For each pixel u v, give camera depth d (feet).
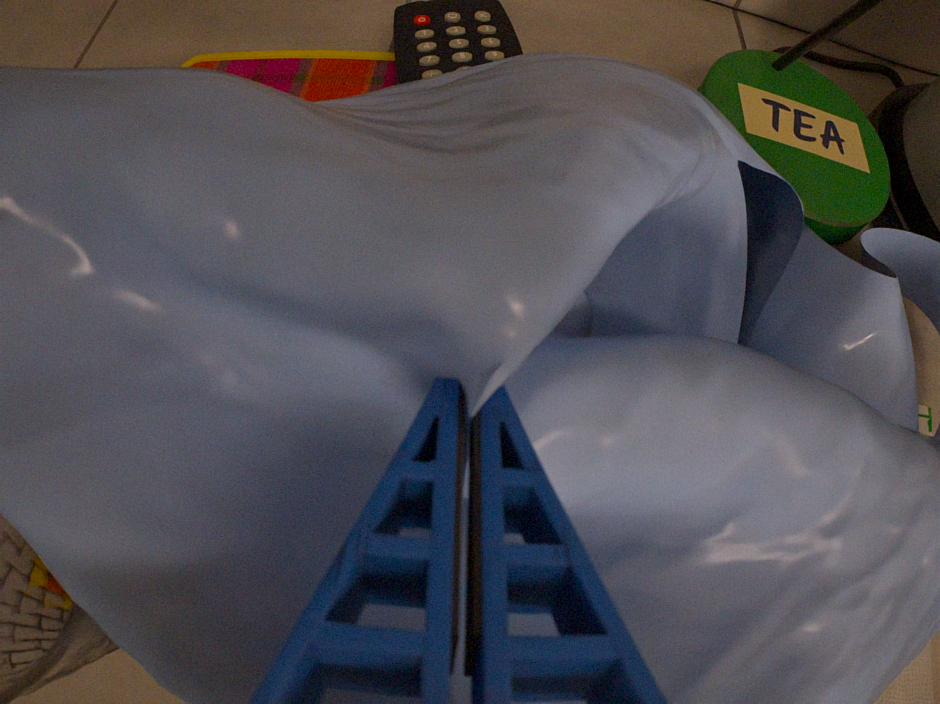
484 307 0.277
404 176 0.303
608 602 0.212
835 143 0.731
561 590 0.240
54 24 0.890
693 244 0.597
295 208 0.279
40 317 0.284
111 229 0.297
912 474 0.401
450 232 0.279
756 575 0.394
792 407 0.389
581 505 0.393
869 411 0.422
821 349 0.531
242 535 0.306
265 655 0.267
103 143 0.270
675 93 0.463
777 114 0.734
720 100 0.731
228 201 0.282
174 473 0.303
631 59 0.911
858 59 0.991
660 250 0.616
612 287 0.670
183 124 0.284
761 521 0.399
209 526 0.296
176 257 0.305
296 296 0.303
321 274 0.288
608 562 0.415
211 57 0.852
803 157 0.715
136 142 0.276
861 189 0.711
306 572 0.315
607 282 0.670
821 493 0.387
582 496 0.373
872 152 0.737
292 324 0.339
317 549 0.332
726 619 0.382
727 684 0.352
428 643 0.192
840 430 0.395
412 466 0.265
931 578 0.401
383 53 0.864
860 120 0.756
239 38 0.883
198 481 0.310
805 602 0.373
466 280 0.278
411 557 0.224
